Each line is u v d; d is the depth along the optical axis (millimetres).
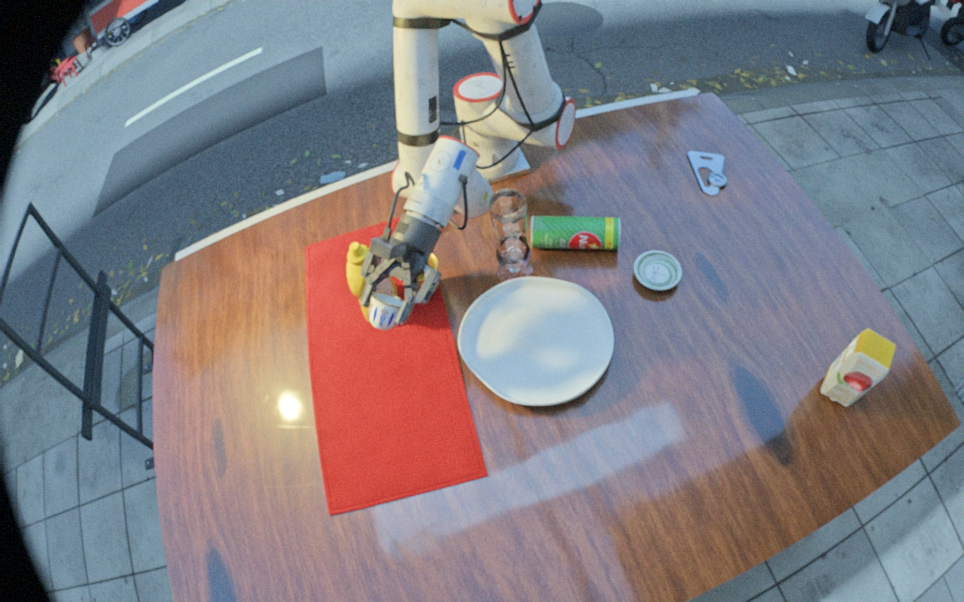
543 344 1005
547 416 940
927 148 2758
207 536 792
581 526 841
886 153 2679
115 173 2932
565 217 1091
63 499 1534
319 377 970
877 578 1518
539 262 1111
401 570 794
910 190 2521
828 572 1550
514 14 672
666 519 845
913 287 2167
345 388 959
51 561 1349
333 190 1240
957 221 2420
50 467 1604
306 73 3315
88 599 1310
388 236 782
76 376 1886
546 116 1008
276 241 1155
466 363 953
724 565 801
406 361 990
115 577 1405
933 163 2678
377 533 825
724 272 1101
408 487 866
